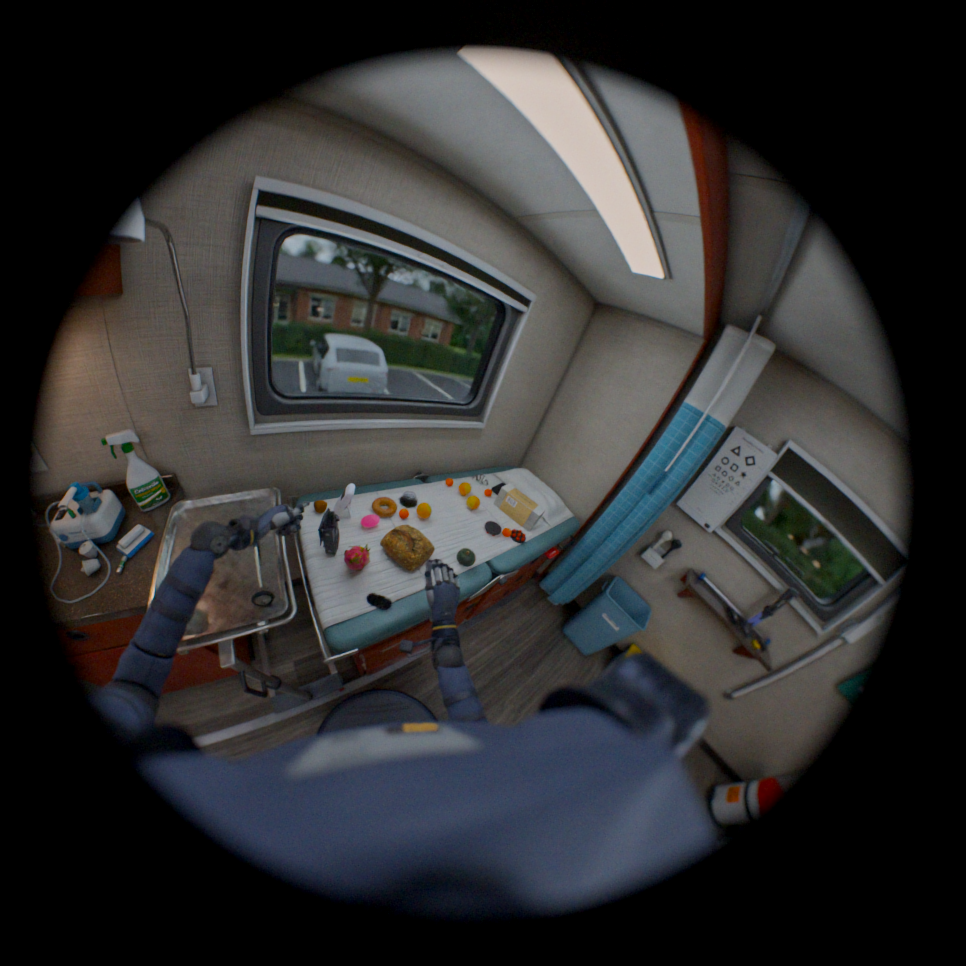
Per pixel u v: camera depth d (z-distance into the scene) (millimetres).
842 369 311
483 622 1444
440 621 486
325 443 824
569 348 1286
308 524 721
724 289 519
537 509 1075
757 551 763
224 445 571
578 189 349
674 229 324
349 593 599
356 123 211
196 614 294
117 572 246
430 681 1049
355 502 886
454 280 714
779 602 606
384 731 143
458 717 327
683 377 906
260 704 647
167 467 461
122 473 351
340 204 341
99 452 274
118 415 288
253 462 673
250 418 560
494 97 145
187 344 324
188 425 458
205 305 330
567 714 120
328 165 269
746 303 494
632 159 196
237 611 346
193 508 453
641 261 515
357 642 512
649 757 63
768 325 496
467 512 1070
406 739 118
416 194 426
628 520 1094
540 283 872
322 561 641
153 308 242
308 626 1043
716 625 919
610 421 1262
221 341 410
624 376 1143
